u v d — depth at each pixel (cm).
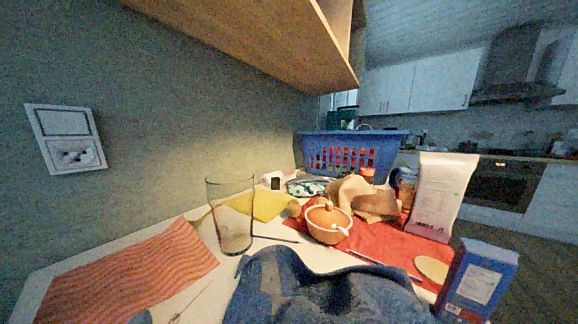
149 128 32.6
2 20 18.2
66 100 23.4
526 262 117.4
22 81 20.1
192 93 38.7
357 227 33.7
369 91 230.4
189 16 29.7
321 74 59.9
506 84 154.2
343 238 27.2
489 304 13.2
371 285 15.3
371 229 33.0
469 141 186.5
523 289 96.4
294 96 79.0
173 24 31.8
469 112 191.2
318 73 58.9
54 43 21.7
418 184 28.1
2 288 20.8
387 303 13.8
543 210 138.6
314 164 76.1
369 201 35.8
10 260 21.2
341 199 37.7
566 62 126.1
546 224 138.8
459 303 14.6
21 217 21.5
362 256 25.1
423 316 13.1
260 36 36.3
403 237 29.8
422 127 223.7
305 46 40.6
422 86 192.2
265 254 22.0
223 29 33.7
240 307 16.2
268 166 69.4
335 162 68.7
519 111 166.1
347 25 48.9
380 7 130.4
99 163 26.5
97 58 25.3
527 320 79.5
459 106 175.3
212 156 45.9
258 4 27.1
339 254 26.3
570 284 97.3
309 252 26.8
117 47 27.0
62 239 25.0
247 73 52.0
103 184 28.2
